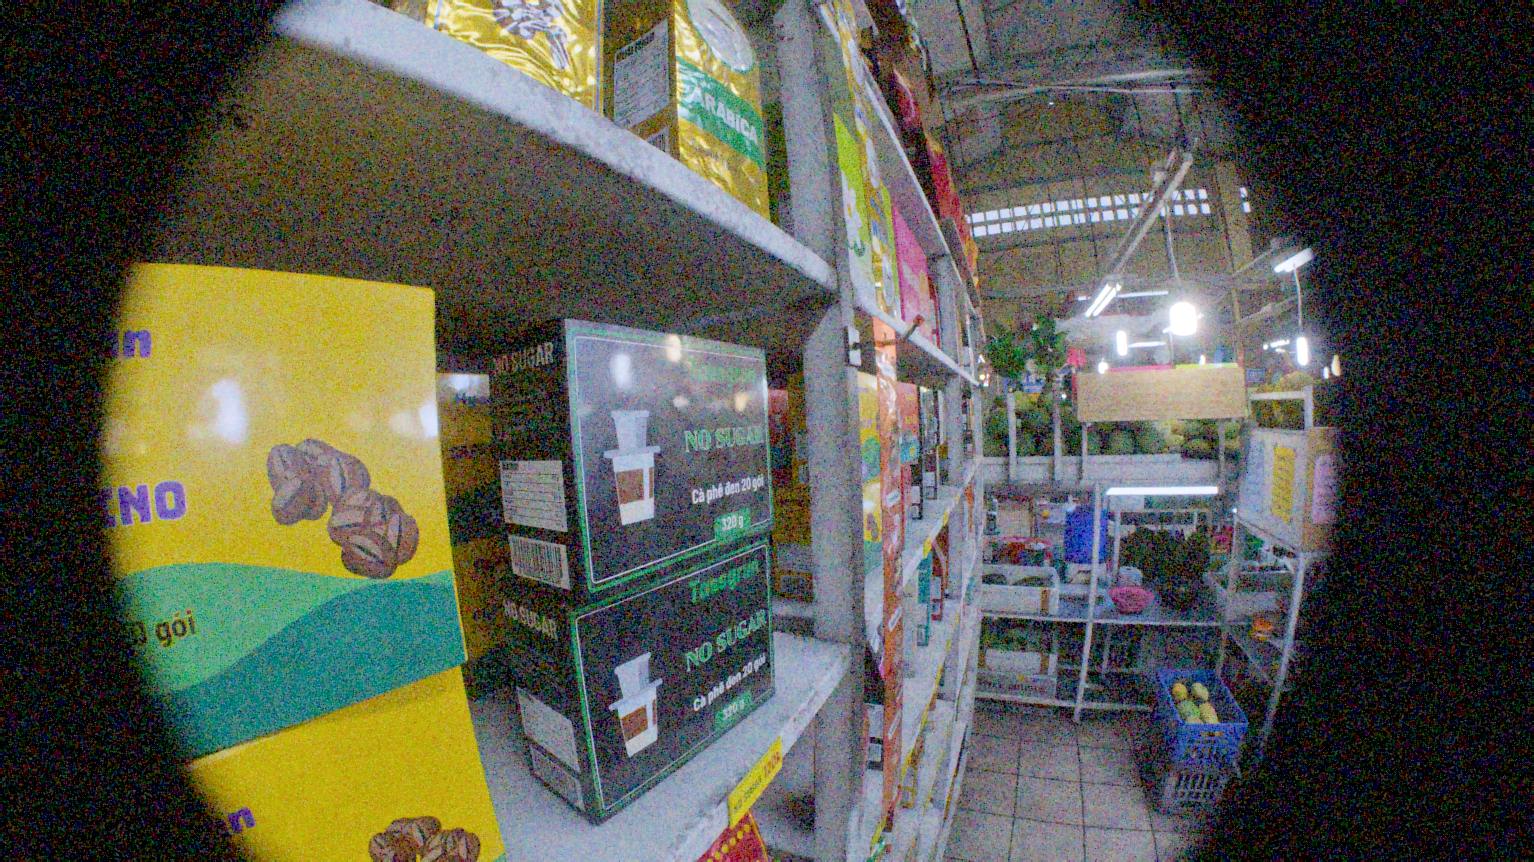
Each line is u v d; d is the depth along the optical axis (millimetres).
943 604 1096
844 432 385
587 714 203
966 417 1626
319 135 113
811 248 385
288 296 100
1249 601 1717
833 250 376
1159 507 3445
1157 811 1427
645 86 267
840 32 336
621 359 212
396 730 124
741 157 298
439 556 136
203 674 79
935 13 4625
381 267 231
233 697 85
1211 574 2066
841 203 394
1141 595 2164
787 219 472
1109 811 1535
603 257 265
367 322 118
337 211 162
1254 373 4153
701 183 215
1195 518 3226
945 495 1062
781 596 518
